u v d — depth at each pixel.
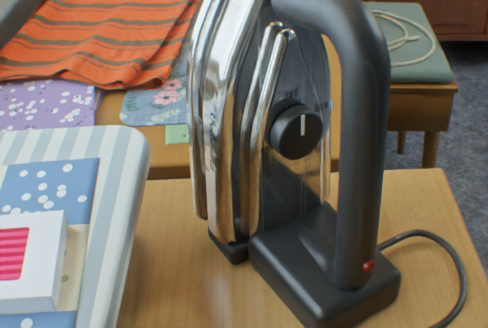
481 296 0.399
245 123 0.375
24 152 0.422
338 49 0.287
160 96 0.660
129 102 0.653
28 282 0.307
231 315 0.400
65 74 0.668
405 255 0.434
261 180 0.391
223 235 0.423
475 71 2.218
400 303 0.400
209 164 0.398
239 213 0.414
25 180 0.396
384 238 0.449
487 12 2.007
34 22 0.804
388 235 0.451
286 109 0.370
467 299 0.398
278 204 0.411
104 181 0.392
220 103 0.362
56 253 0.323
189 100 0.386
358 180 0.318
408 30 1.406
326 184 0.448
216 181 0.399
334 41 0.288
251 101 0.368
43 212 0.350
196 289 0.419
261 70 0.360
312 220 0.425
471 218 1.591
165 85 0.678
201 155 0.413
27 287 0.304
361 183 0.318
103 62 0.700
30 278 0.309
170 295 0.415
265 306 0.404
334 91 0.655
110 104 0.655
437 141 1.356
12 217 0.347
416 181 0.499
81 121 0.607
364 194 0.322
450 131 1.914
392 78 1.257
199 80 0.380
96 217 0.365
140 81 0.677
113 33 0.772
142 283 0.425
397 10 1.500
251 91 0.364
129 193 0.382
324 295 0.371
